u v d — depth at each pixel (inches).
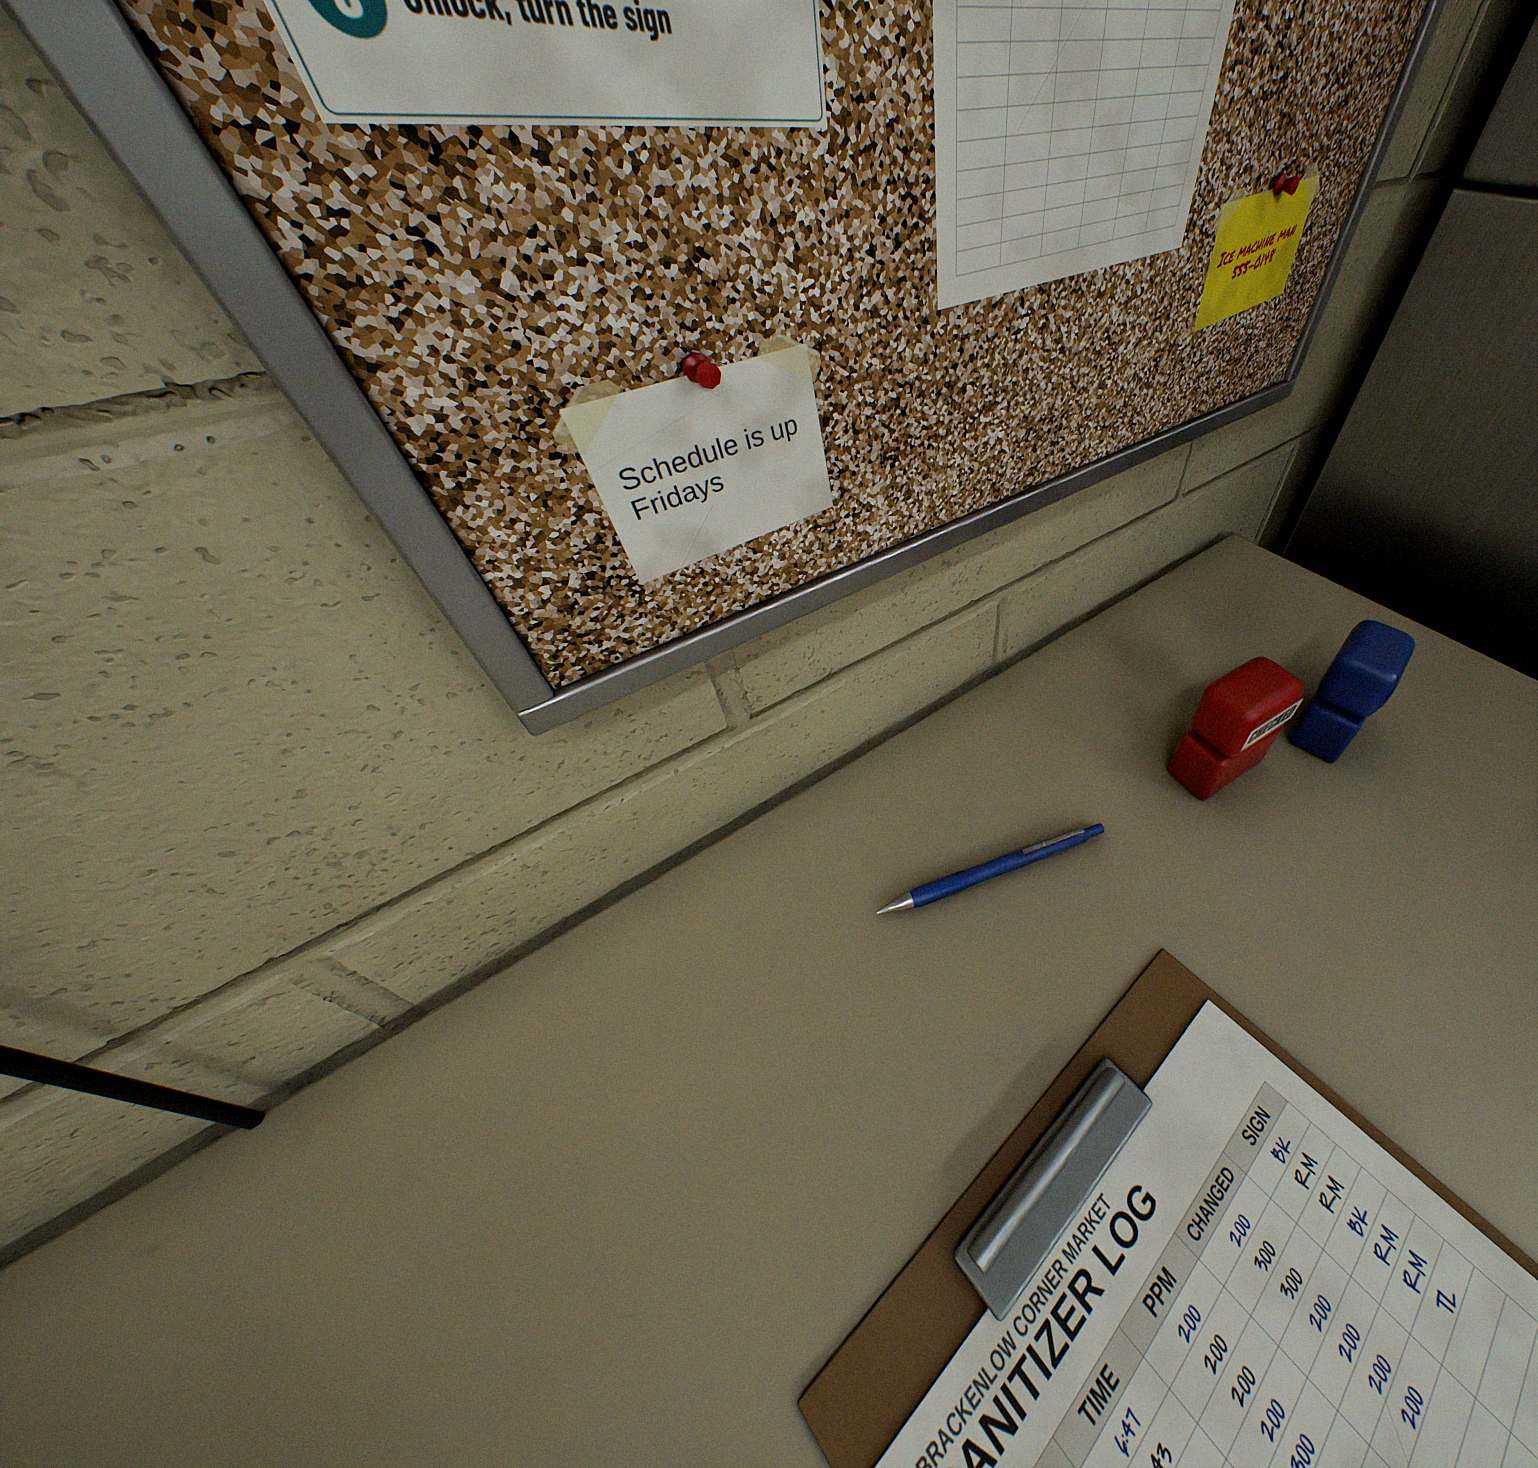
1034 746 16.95
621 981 12.53
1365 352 24.35
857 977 12.67
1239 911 13.79
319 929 10.28
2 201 5.09
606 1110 11.02
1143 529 20.83
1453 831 15.32
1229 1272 9.55
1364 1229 9.93
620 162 6.94
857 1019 12.13
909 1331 9.12
